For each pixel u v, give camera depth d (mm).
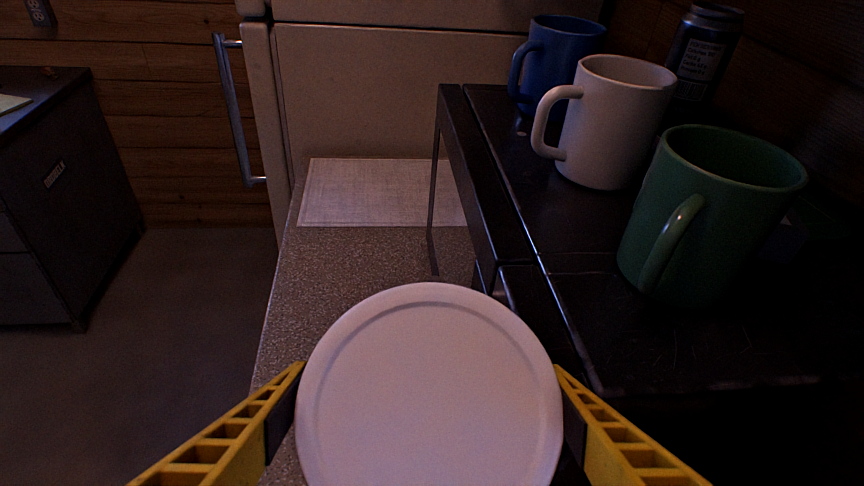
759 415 287
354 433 143
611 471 108
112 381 1539
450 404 145
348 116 960
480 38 889
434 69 917
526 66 509
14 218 1327
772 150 284
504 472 142
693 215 242
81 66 1682
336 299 659
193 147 1935
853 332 300
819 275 345
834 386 274
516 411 145
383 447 143
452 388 146
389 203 854
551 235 357
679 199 265
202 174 2018
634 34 827
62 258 1535
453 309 150
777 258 345
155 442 1393
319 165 940
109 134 1827
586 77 369
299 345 592
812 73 493
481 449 143
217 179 2042
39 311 1541
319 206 828
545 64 486
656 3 761
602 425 123
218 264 2016
